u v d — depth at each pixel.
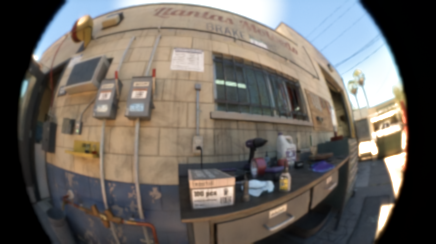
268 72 1.370
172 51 0.965
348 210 0.635
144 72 0.857
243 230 0.284
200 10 1.237
